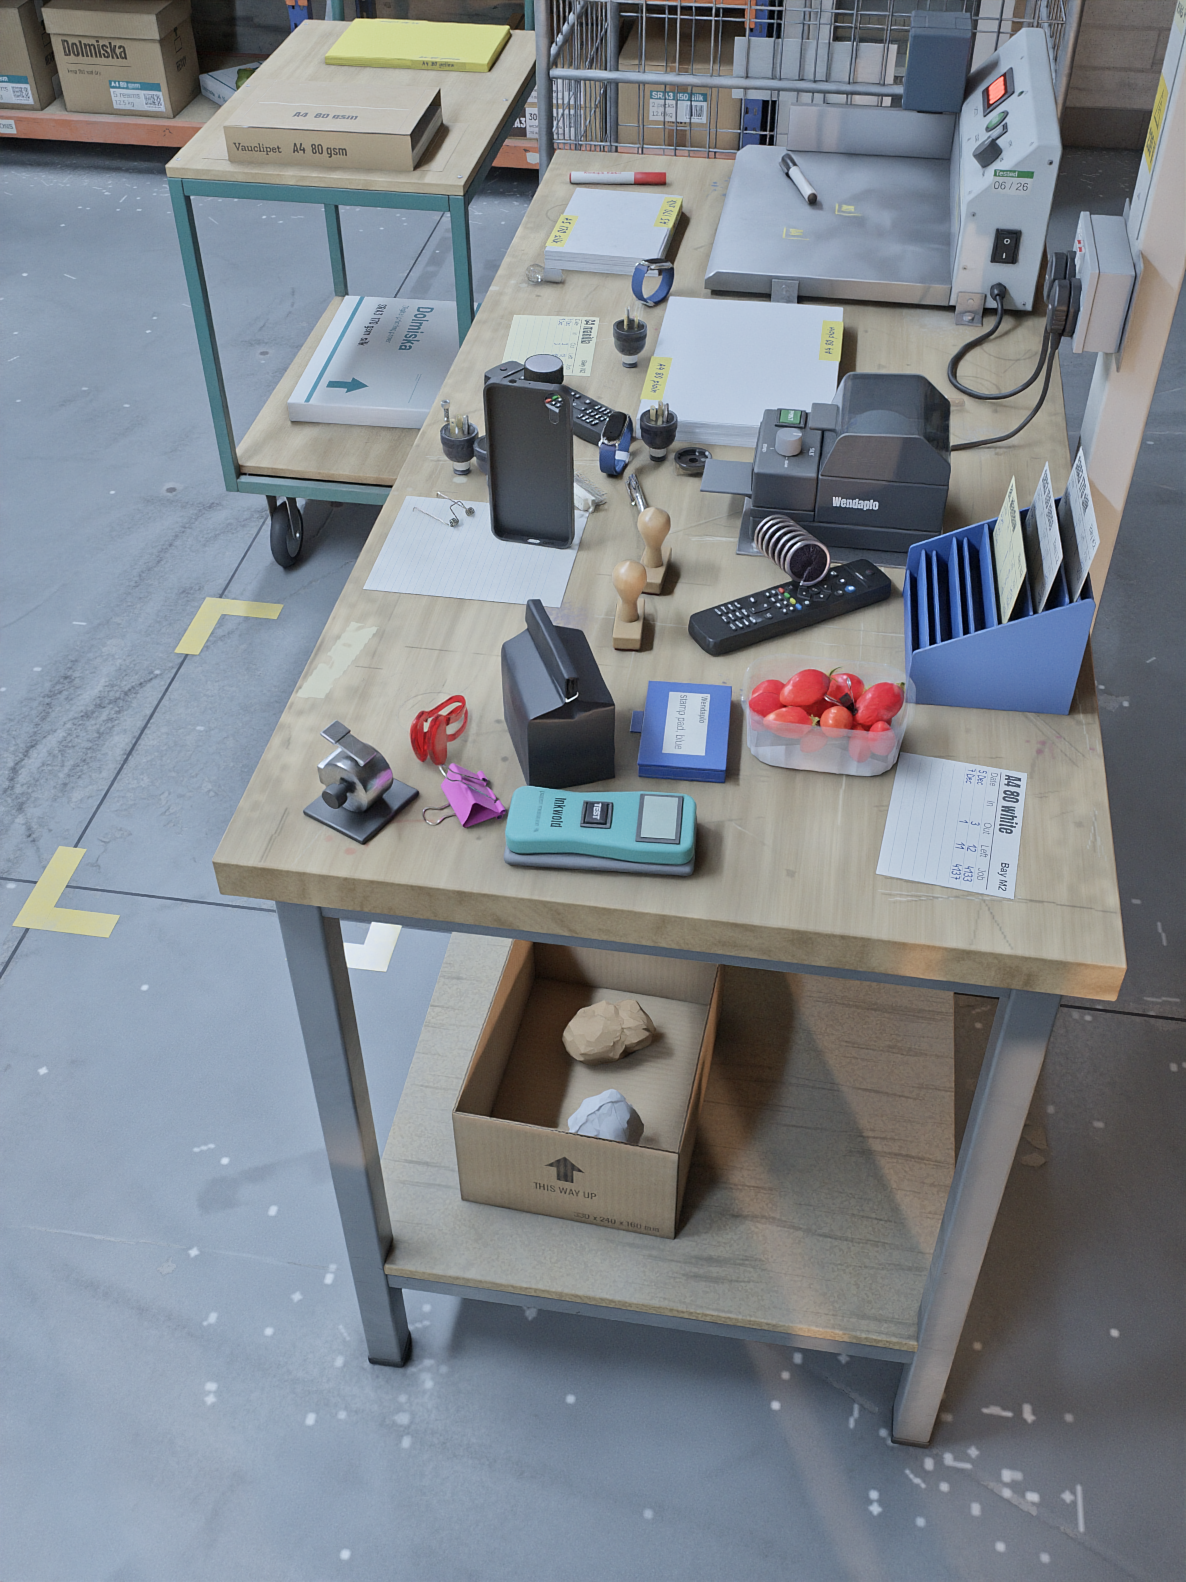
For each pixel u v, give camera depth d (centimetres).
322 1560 166.0
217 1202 198.1
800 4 391.0
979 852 123.6
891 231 201.9
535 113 418.7
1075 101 451.2
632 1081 184.3
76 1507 170.1
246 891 125.0
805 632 144.9
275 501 295.9
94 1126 206.6
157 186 438.8
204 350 267.0
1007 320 191.3
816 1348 164.6
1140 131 454.3
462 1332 185.1
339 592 295.3
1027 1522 168.8
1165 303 156.1
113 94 434.0
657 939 121.0
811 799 128.2
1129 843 245.4
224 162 247.2
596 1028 182.2
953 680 135.0
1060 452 168.4
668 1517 169.2
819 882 121.3
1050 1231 194.9
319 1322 186.0
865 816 126.7
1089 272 152.8
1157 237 151.9
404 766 131.3
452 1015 192.2
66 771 258.2
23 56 430.6
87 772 258.0
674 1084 183.9
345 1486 171.8
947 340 187.5
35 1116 207.8
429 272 397.6
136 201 431.1
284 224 419.6
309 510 316.2
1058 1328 185.3
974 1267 149.4
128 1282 189.9
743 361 178.2
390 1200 173.0
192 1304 187.8
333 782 125.0
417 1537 167.7
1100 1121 206.9
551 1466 173.3
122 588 296.4
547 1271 166.6
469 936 201.7
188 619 289.1
